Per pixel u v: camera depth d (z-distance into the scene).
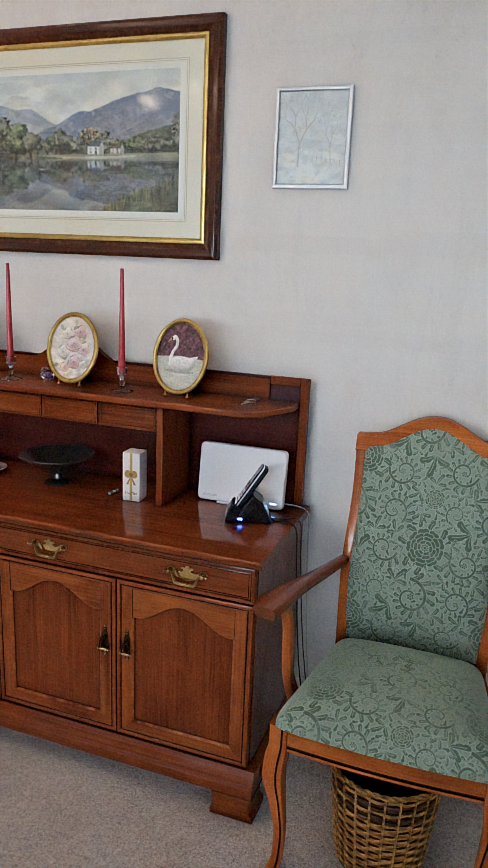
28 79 2.242
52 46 2.186
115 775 2.087
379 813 1.671
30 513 2.024
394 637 1.969
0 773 2.072
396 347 2.043
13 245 2.365
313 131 1.985
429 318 1.996
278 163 2.037
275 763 1.678
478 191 1.886
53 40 2.179
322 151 1.989
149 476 2.347
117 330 2.335
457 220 1.919
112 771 2.102
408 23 1.859
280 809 1.721
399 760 1.552
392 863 1.711
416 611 1.918
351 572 1.987
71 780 2.058
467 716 1.613
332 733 1.602
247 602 1.819
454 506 1.893
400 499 1.938
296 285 2.104
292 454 2.162
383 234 1.991
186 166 2.127
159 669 1.966
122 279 2.081
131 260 2.266
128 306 2.303
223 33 1.998
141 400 2.055
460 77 1.845
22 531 2.020
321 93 1.957
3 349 2.452
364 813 1.690
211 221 2.118
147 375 2.264
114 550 1.926
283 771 1.692
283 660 1.767
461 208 1.909
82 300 2.356
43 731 2.114
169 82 2.092
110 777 2.078
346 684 1.705
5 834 1.855
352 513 1.998
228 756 1.940
